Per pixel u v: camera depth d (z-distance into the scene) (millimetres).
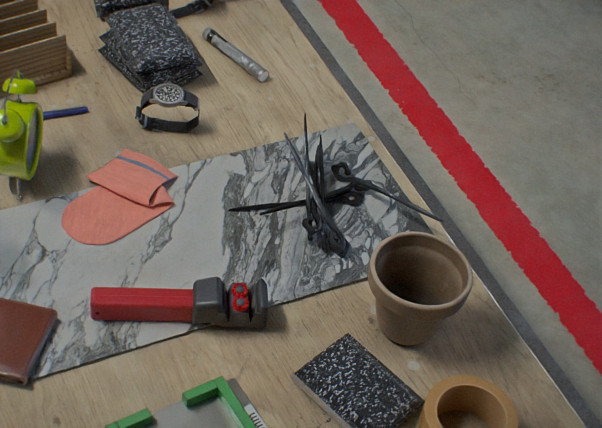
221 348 1310
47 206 1419
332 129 1571
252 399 1268
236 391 1268
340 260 1413
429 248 1336
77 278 1349
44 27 1554
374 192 1499
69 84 1579
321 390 1268
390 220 1468
